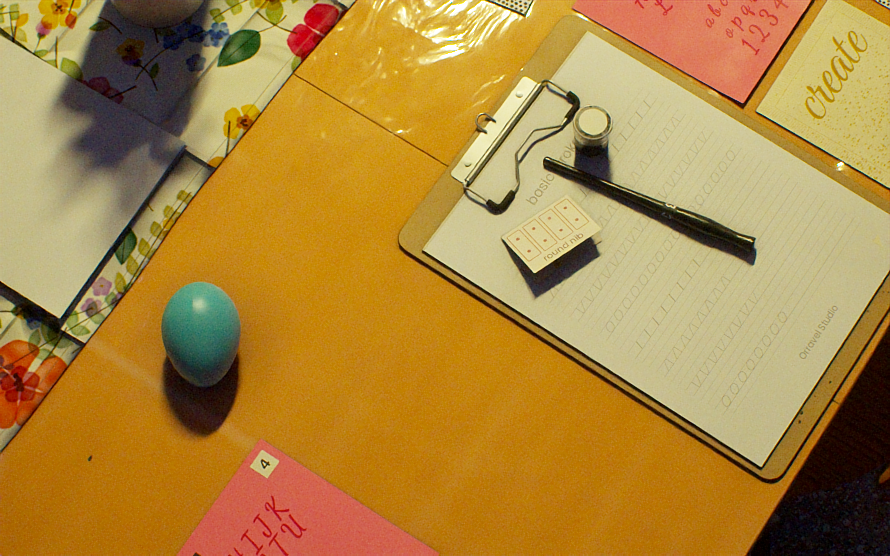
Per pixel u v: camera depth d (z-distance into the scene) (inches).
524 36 61.84
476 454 57.07
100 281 59.20
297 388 57.92
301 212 59.91
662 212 59.01
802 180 59.61
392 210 59.85
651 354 57.77
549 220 59.12
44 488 57.01
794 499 86.88
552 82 60.68
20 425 57.64
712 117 60.44
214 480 56.99
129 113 60.85
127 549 56.31
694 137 60.21
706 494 56.46
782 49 61.47
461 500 56.59
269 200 60.08
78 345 58.49
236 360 58.28
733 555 55.79
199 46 61.98
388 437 57.32
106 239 59.35
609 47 61.38
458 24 62.05
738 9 61.95
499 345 58.23
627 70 61.08
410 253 59.21
